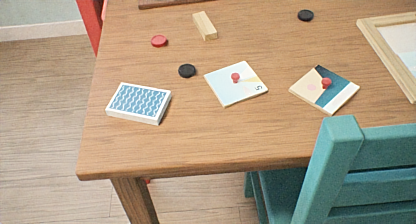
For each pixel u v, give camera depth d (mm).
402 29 671
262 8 751
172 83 626
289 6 749
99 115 590
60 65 1820
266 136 540
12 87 1739
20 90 1722
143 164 523
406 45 642
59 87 1717
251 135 543
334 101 567
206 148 533
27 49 1923
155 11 771
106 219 1267
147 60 670
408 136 400
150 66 658
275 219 752
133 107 577
